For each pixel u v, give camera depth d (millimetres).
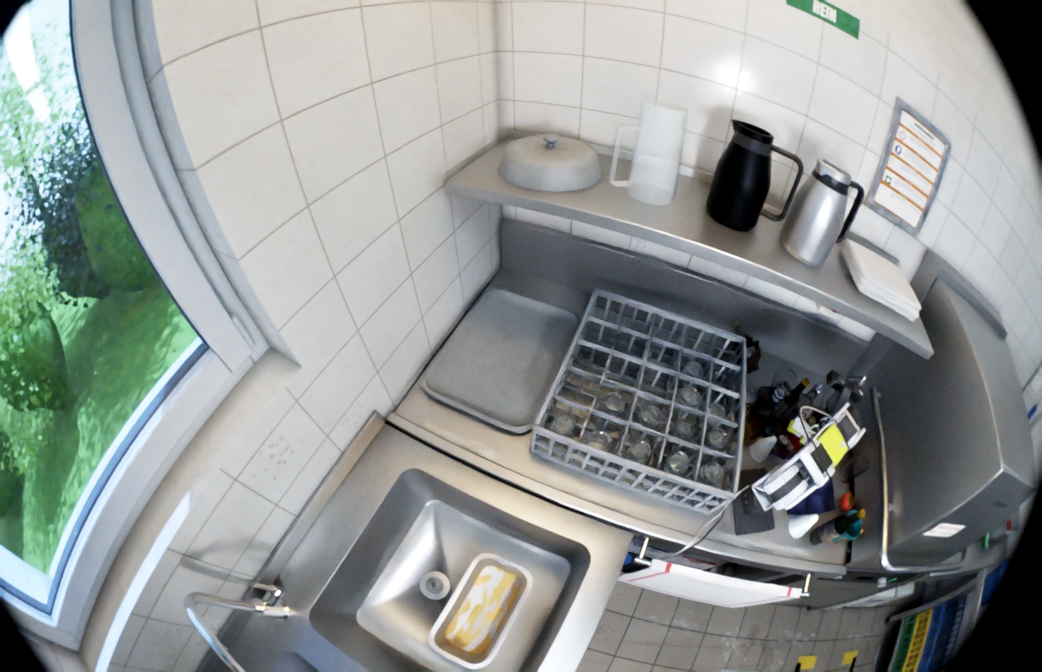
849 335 791
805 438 615
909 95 286
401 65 564
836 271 551
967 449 195
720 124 692
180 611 334
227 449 482
